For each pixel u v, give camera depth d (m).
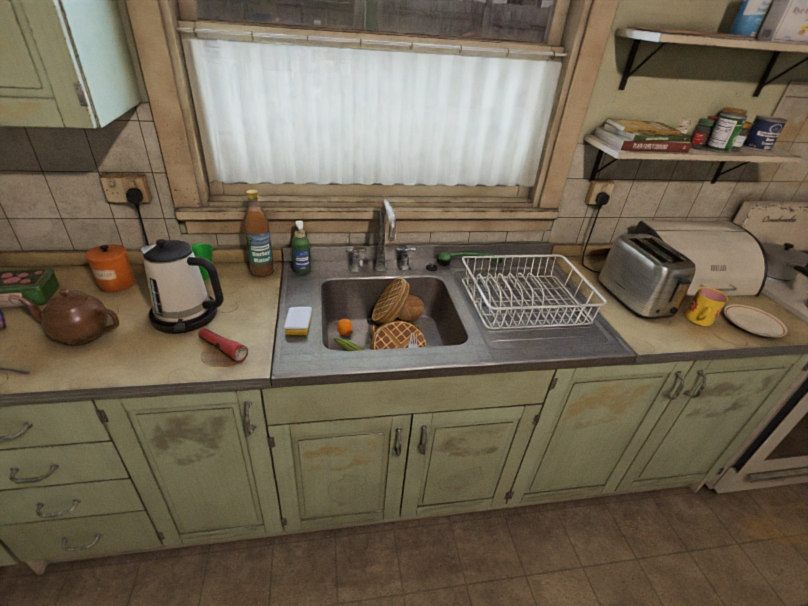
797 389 1.575
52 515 1.243
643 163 1.600
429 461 1.457
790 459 1.791
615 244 1.512
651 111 1.496
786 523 1.854
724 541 1.771
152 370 1.101
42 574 1.508
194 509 1.402
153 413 1.136
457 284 1.544
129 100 1.153
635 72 1.412
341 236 1.578
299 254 1.478
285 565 1.584
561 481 1.666
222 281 1.452
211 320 1.275
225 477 1.333
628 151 1.352
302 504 1.489
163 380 1.076
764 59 1.454
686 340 1.359
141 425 1.152
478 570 1.616
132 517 1.372
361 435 1.321
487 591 1.560
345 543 1.662
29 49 0.887
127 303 1.319
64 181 1.326
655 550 1.722
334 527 1.698
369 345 1.503
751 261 1.568
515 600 1.542
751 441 1.742
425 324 1.623
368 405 1.244
